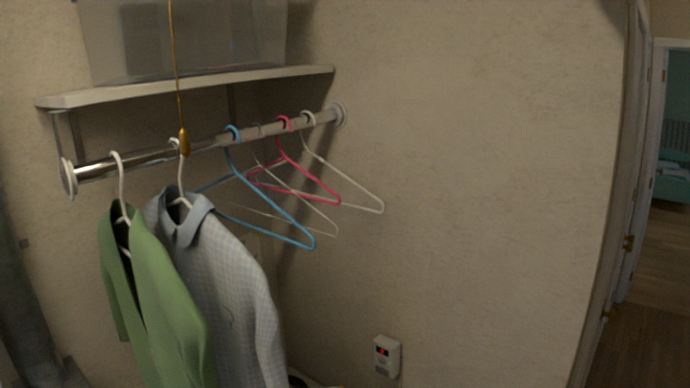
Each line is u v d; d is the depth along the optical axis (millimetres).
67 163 541
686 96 5805
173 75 716
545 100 668
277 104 1120
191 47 974
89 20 772
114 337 929
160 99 939
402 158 900
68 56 754
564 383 764
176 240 741
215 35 1019
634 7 589
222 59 1049
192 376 601
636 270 3420
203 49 1001
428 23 773
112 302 798
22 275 672
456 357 939
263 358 645
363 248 1048
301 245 717
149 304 632
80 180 559
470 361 915
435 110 817
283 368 659
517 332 815
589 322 782
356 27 886
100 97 565
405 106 860
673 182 4538
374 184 971
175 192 757
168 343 656
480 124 761
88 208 845
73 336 845
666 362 2257
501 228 786
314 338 1298
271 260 1306
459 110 782
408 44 815
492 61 712
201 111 1031
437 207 873
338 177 1041
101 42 803
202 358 556
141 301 643
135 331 761
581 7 584
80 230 837
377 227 999
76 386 743
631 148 1192
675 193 4547
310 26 970
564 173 678
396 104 873
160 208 741
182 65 965
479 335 881
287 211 1211
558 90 648
